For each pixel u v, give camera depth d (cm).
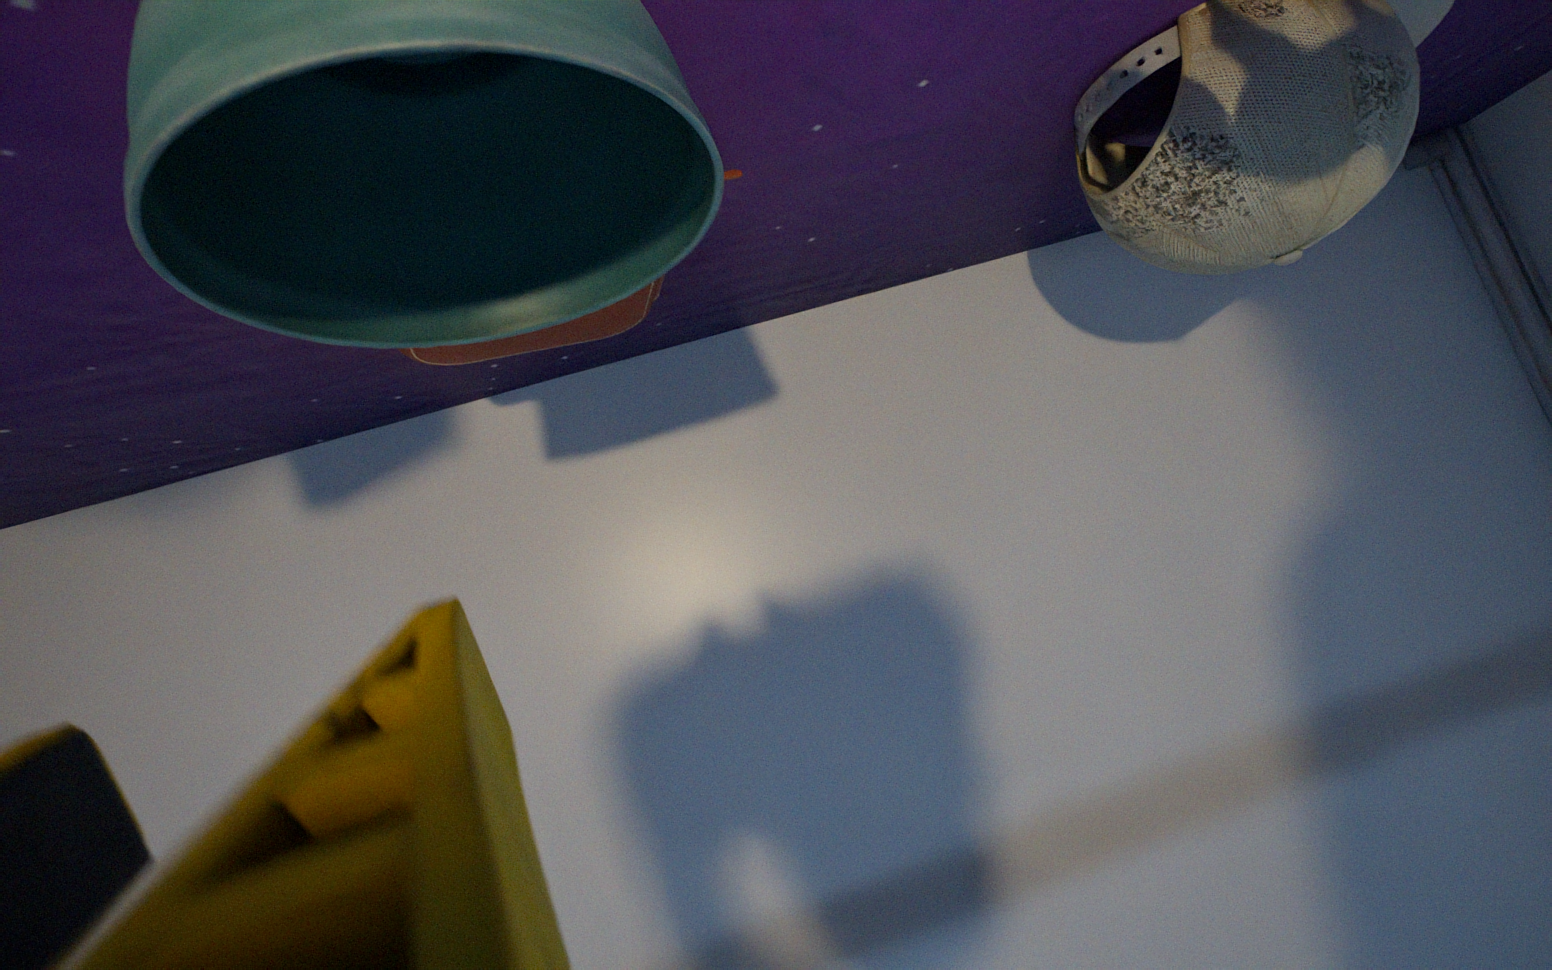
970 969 63.6
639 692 65.3
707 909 62.8
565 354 64.2
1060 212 67.5
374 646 64.1
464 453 67.5
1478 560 73.9
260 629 63.6
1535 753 71.0
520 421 68.4
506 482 67.4
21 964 5.4
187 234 20.8
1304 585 71.9
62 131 27.0
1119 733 68.1
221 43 15.1
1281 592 71.6
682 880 63.0
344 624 64.2
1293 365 75.8
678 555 67.6
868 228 57.8
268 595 64.1
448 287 29.3
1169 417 73.7
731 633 66.8
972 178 54.7
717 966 62.1
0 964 5.3
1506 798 70.0
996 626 68.8
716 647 66.5
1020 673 68.3
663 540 67.7
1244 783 68.2
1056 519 71.0
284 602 64.1
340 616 64.3
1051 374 73.5
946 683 67.6
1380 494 74.2
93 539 63.7
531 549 66.6
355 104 26.9
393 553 65.5
